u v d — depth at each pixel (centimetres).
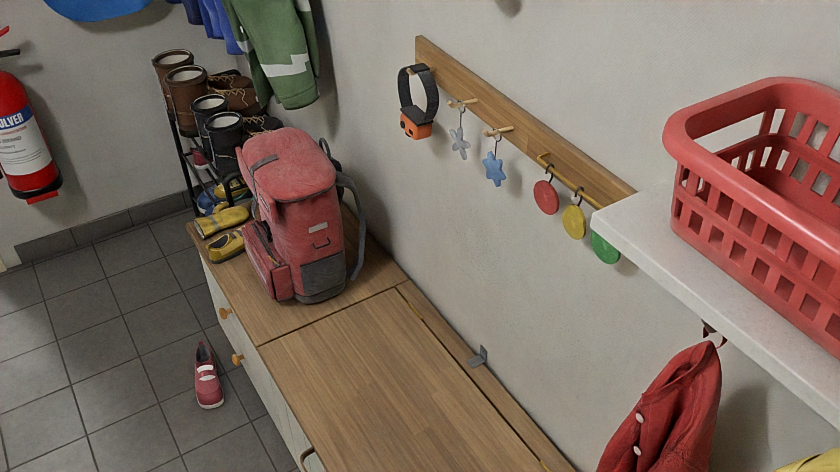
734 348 91.9
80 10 204.7
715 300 62.2
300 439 163.9
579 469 139.7
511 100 114.0
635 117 92.3
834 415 54.5
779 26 70.8
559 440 142.6
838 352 56.2
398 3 135.2
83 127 232.7
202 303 234.4
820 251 51.3
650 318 104.3
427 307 170.9
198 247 186.7
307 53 162.7
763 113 75.9
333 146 194.6
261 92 174.7
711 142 83.2
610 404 121.8
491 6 110.4
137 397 206.6
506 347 148.0
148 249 253.9
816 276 63.9
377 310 170.1
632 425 91.9
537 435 144.6
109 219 256.1
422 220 161.5
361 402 150.5
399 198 168.3
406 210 167.3
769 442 92.5
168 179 260.7
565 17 96.9
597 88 96.5
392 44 143.3
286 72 162.9
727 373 94.6
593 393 125.2
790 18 69.5
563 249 117.2
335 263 163.8
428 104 125.7
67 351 219.2
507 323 143.8
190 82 206.4
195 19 203.7
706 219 62.9
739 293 62.9
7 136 204.9
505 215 129.3
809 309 60.9
